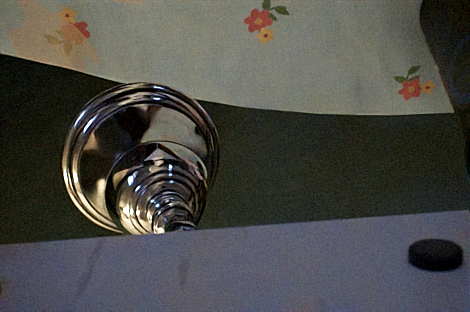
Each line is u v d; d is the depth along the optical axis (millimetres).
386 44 465
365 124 775
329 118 795
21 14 424
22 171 824
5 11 422
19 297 77
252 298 73
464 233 87
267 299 72
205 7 434
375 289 73
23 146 862
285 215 693
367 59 472
